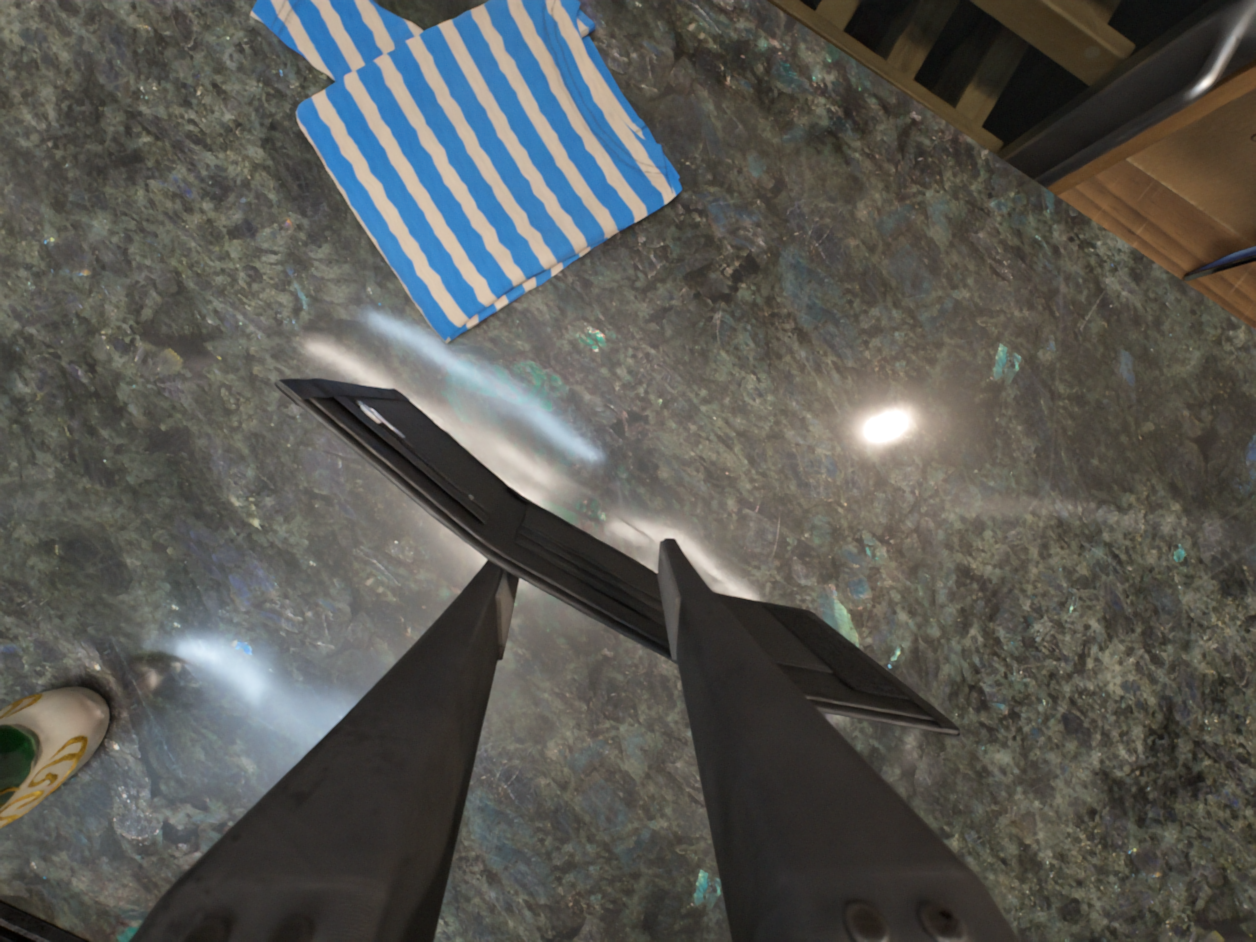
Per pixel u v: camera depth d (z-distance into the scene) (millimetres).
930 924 61
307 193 398
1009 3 542
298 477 403
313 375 402
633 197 403
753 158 421
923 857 69
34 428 389
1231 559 461
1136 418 451
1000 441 443
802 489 432
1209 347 454
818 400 430
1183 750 463
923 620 442
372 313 404
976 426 441
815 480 432
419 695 95
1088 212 720
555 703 422
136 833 402
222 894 62
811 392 430
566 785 425
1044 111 678
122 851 402
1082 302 444
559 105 403
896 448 436
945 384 438
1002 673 449
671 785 431
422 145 390
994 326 439
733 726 91
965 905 63
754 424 427
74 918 401
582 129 406
